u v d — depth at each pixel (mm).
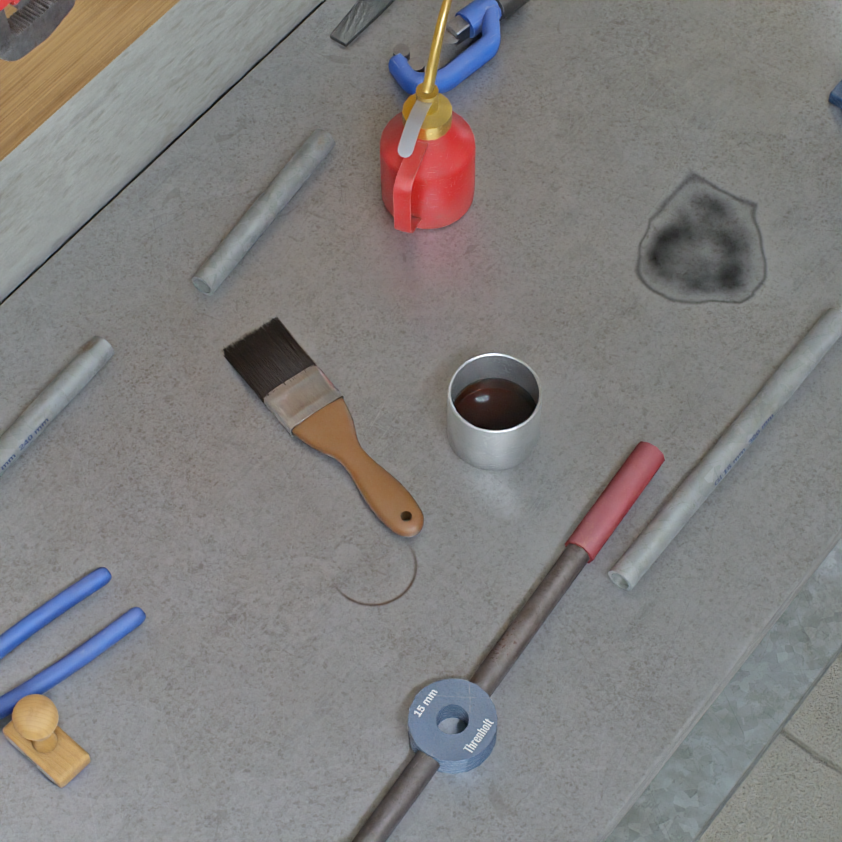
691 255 1783
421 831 1528
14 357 1738
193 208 1813
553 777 1548
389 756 1558
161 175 1831
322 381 1704
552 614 1615
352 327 1750
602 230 1797
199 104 1872
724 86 1875
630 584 1610
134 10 1673
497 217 1805
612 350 1736
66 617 1618
